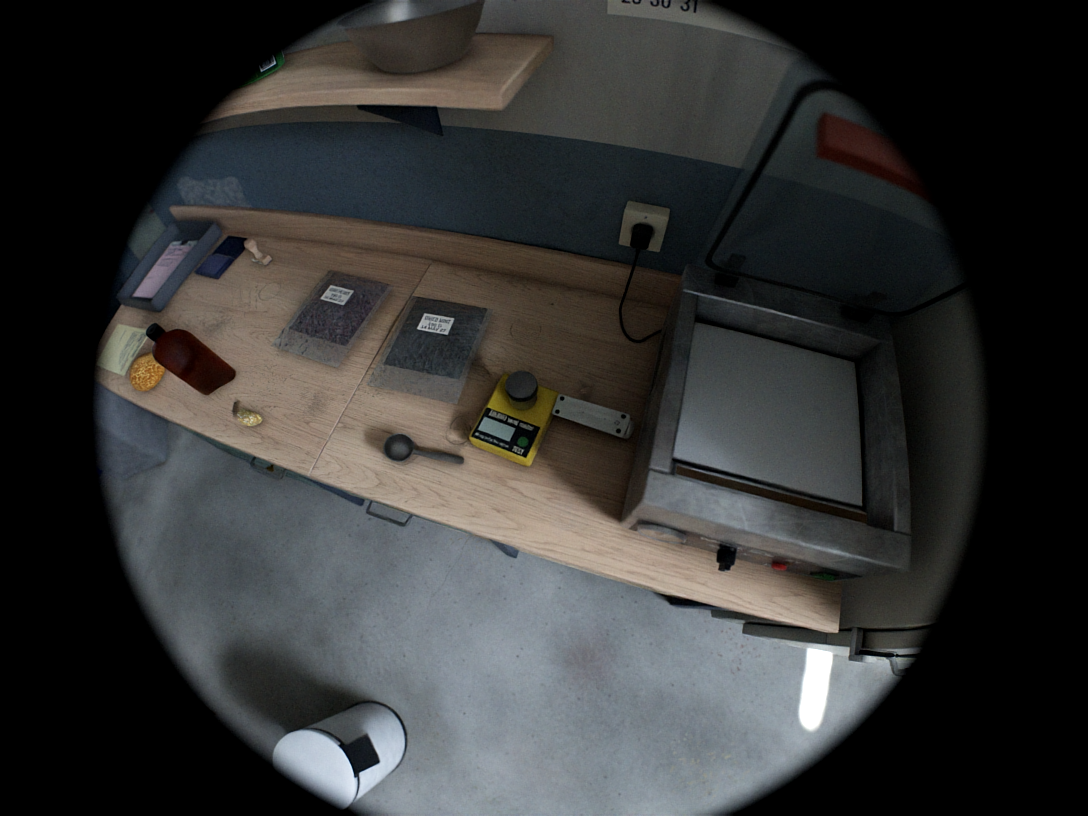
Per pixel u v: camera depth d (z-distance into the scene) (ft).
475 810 3.614
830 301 2.087
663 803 3.586
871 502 1.735
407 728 4.023
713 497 1.622
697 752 3.826
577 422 2.464
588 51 1.639
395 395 2.641
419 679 4.265
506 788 3.732
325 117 2.295
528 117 2.020
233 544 4.982
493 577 4.770
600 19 1.492
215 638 4.414
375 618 4.572
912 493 1.888
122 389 2.762
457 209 2.749
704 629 4.421
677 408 1.812
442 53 1.358
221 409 2.636
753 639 4.337
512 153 2.245
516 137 2.146
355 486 2.362
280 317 3.001
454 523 2.249
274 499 5.267
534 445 2.300
